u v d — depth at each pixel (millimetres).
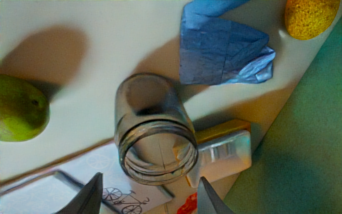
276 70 314
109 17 200
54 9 182
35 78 209
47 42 194
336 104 293
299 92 349
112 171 306
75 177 292
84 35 201
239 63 272
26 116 183
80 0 184
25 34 185
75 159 273
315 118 319
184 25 223
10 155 248
